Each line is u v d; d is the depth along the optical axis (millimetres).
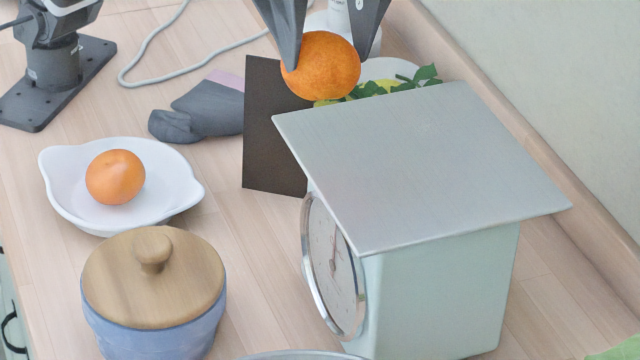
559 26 1203
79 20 1319
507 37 1308
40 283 1140
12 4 1547
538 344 1113
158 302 1008
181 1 1578
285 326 1113
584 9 1155
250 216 1236
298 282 1161
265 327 1111
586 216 1195
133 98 1394
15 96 1366
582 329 1132
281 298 1142
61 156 1252
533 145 1268
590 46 1158
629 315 1151
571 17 1179
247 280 1160
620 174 1153
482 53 1370
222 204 1249
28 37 1320
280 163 1240
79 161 1265
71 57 1365
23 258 1167
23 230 1199
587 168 1207
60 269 1157
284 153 1231
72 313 1111
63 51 1351
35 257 1169
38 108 1350
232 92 1400
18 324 1527
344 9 1446
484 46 1362
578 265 1204
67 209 1207
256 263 1180
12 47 1466
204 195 1259
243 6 1576
